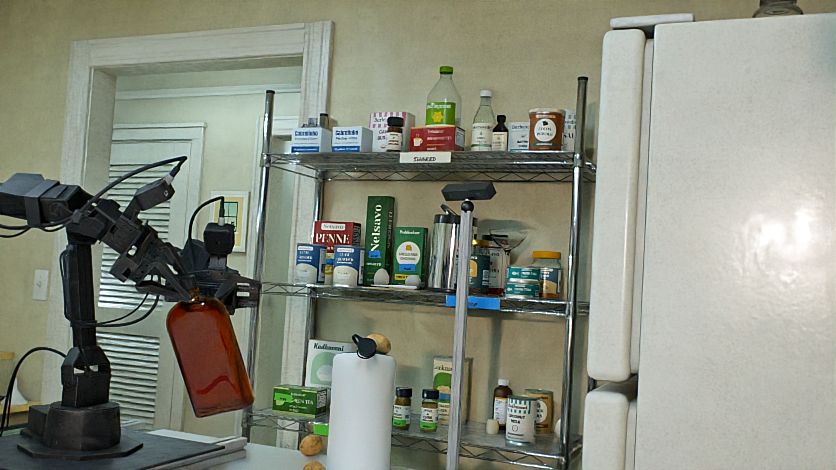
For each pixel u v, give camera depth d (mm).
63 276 1524
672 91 1084
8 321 3110
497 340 2354
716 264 1047
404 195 2502
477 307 2010
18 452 1483
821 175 1007
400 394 2128
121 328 4600
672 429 1054
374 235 2423
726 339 1036
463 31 2465
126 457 1495
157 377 4477
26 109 3154
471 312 2391
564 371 1921
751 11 2149
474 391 2370
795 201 1017
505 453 2321
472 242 2090
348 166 2449
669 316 1065
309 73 2650
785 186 1022
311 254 2274
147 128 4609
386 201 2413
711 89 1065
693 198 1064
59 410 1495
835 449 980
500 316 2356
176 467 1567
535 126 2034
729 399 1030
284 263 5045
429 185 2472
